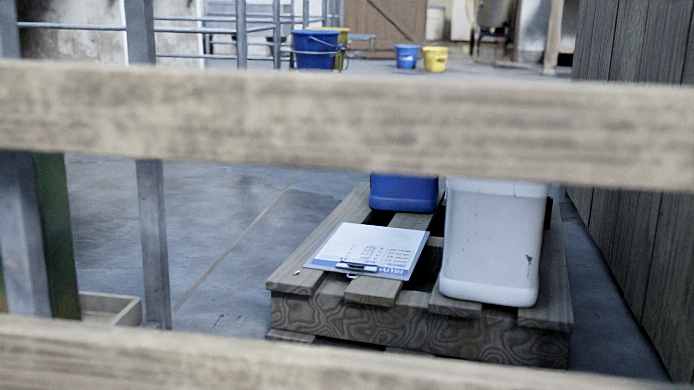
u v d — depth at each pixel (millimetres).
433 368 691
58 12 4137
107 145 664
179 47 5386
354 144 621
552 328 1211
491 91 587
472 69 6940
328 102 614
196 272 1734
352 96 609
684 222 1207
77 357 743
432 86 594
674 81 1309
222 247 1909
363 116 612
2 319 774
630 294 1510
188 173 2687
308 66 3449
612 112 575
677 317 1205
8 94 666
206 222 2115
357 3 7713
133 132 655
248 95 625
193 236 1990
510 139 596
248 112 630
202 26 8333
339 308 1346
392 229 1646
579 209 2152
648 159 581
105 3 4078
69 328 757
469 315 1247
